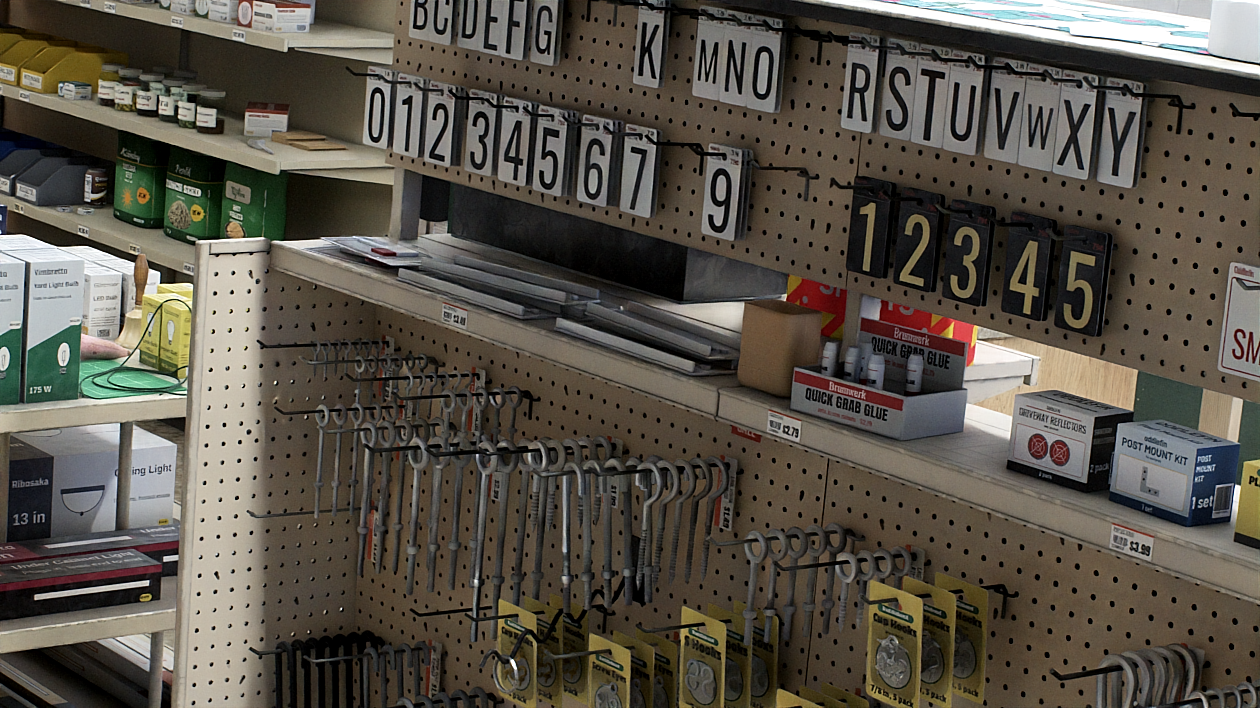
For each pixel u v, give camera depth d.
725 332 3.262
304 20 7.270
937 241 2.890
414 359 3.596
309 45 7.129
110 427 4.999
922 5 2.750
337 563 3.789
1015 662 2.873
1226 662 2.657
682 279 3.398
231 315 3.599
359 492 3.788
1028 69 2.767
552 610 3.312
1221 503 2.543
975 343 3.174
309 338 3.684
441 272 3.382
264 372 3.650
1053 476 2.647
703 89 3.154
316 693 3.811
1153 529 2.501
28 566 4.413
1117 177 2.691
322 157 7.284
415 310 3.370
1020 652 2.866
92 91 8.254
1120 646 2.761
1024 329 2.836
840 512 3.063
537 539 3.433
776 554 2.972
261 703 3.756
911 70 2.898
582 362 3.125
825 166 3.048
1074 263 2.736
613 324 3.158
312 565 3.763
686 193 3.231
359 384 3.558
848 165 3.020
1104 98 2.734
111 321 4.785
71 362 4.309
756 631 3.124
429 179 7.782
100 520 4.847
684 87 3.222
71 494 4.799
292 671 3.690
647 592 3.276
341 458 3.757
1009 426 2.886
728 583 3.215
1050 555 2.827
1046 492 2.606
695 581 3.260
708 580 3.242
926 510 2.960
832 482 3.070
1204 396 6.295
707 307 3.406
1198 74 2.383
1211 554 2.447
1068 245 2.740
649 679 3.207
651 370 3.032
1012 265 2.806
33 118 9.054
